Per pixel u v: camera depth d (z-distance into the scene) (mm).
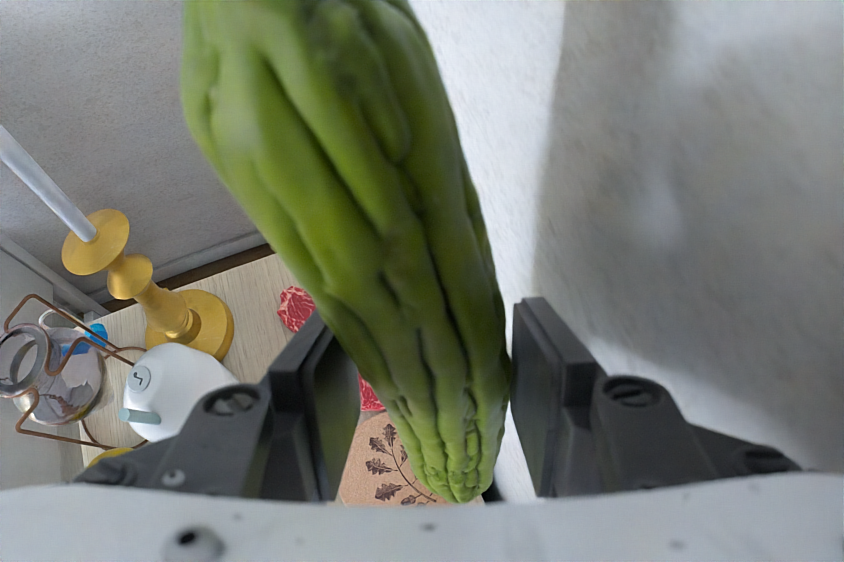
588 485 63
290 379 68
